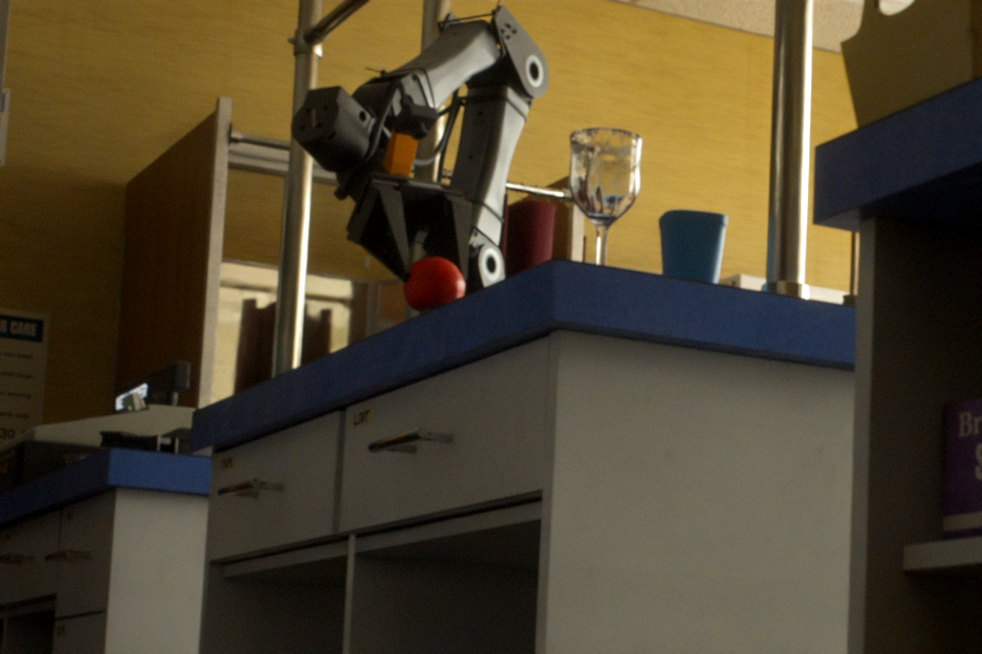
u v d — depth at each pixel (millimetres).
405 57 6327
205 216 5138
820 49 7087
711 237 2096
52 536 3585
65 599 3460
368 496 2294
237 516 2695
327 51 6203
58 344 5729
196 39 6005
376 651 2376
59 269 5750
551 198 5707
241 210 6025
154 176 5600
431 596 2415
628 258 6649
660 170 6738
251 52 6084
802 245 2099
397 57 6314
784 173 2099
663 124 6759
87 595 3334
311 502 2454
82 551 3335
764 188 6931
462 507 2068
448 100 6385
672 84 6791
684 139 6794
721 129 6869
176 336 5261
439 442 2134
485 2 6479
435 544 2230
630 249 6655
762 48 6979
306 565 2547
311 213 6131
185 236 5278
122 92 5883
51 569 3567
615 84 6684
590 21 6660
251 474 2661
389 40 6306
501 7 2457
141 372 5522
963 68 1365
